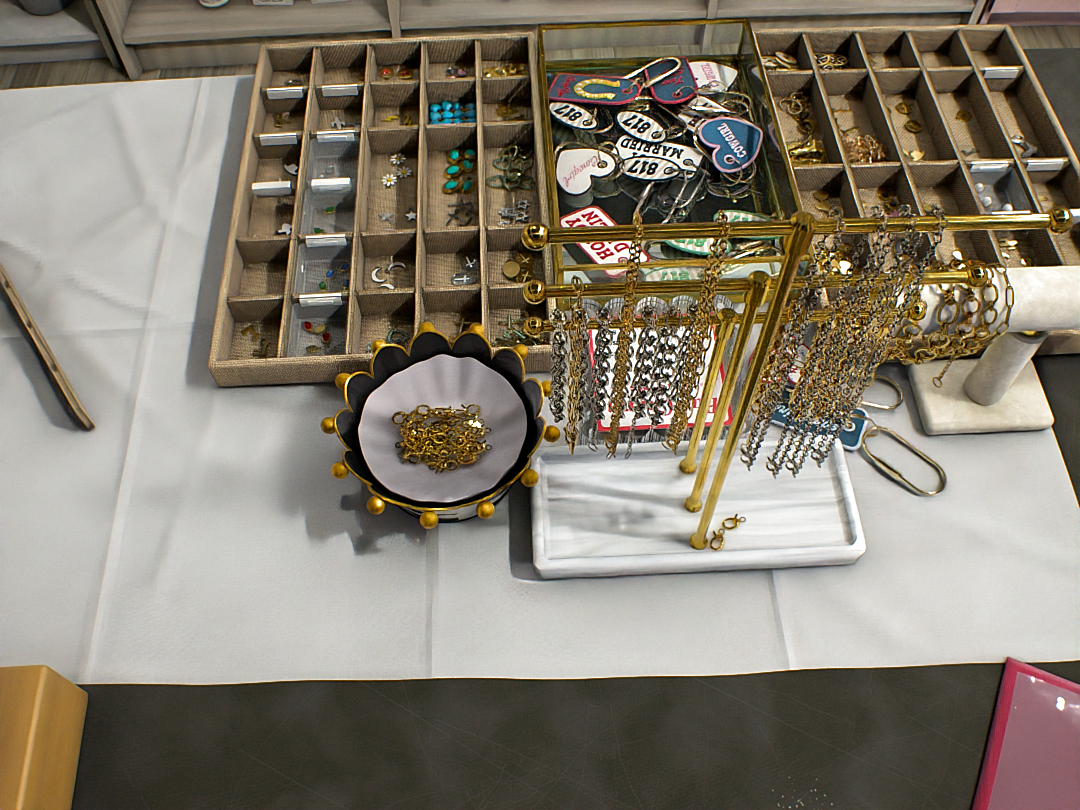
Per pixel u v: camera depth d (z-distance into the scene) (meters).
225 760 0.548
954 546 0.616
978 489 0.637
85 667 0.575
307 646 0.583
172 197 0.780
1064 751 0.536
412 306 0.703
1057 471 0.643
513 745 0.552
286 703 0.565
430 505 0.616
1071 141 0.813
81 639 0.585
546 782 0.541
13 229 0.764
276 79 0.850
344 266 0.728
